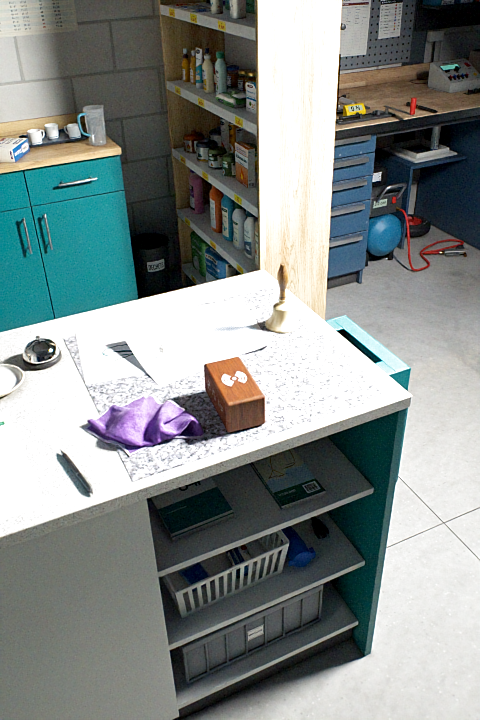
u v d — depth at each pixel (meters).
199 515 1.446
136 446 1.225
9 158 2.788
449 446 2.568
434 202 4.305
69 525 1.110
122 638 1.379
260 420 1.256
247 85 2.553
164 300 1.700
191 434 1.248
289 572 1.660
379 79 3.880
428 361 3.058
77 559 1.206
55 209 2.980
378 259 3.977
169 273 3.676
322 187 2.646
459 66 3.717
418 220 4.298
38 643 1.275
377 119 3.218
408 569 2.092
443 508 2.302
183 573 1.654
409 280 3.739
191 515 1.446
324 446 1.663
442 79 3.661
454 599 1.996
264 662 1.729
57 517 1.089
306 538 1.749
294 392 1.353
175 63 3.114
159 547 1.409
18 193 2.875
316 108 2.458
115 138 3.408
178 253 3.905
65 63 3.130
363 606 1.769
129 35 3.190
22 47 3.019
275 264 2.737
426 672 1.807
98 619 1.316
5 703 1.321
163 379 1.404
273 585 1.629
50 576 1.198
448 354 3.102
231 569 1.528
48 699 1.374
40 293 3.151
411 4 3.730
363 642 1.832
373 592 1.691
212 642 1.639
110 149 2.923
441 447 2.564
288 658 1.801
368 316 3.416
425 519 2.262
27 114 3.169
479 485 2.389
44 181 2.897
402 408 1.342
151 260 3.511
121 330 1.578
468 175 3.966
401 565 2.106
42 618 1.244
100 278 3.248
